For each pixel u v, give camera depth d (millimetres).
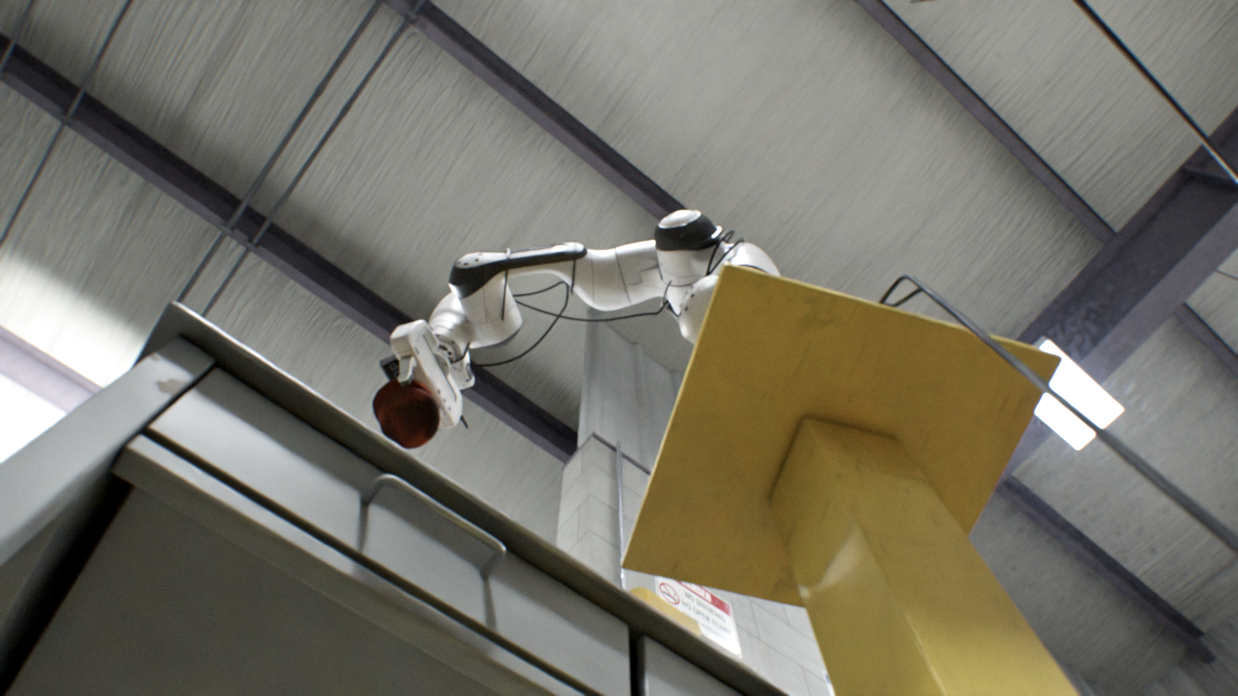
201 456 637
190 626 716
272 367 747
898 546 545
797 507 679
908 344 694
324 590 648
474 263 1374
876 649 493
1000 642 472
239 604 706
